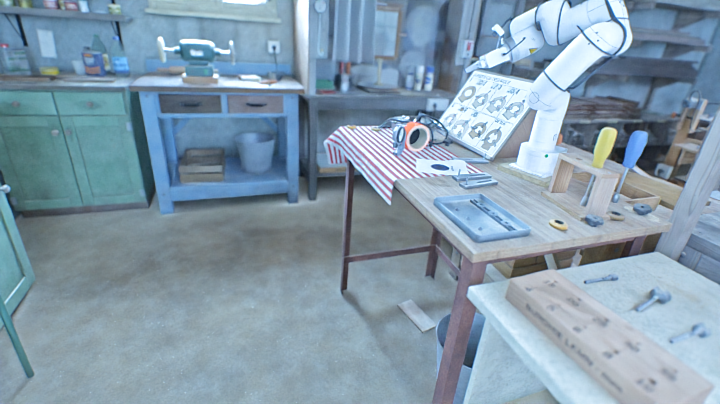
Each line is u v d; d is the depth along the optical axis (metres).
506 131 1.327
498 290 0.788
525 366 0.919
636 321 0.729
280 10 2.884
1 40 2.423
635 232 0.929
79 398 1.350
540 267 1.863
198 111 2.422
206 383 1.442
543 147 1.175
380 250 2.395
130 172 2.493
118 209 2.618
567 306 0.679
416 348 1.675
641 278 0.867
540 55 3.844
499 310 0.730
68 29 2.511
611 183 0.909
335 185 3.317
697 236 1.027
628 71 3.781
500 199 1.033
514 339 0.670
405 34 3.054
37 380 1.403
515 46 1.101
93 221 2.471
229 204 2.835
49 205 2.414
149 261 2.119
